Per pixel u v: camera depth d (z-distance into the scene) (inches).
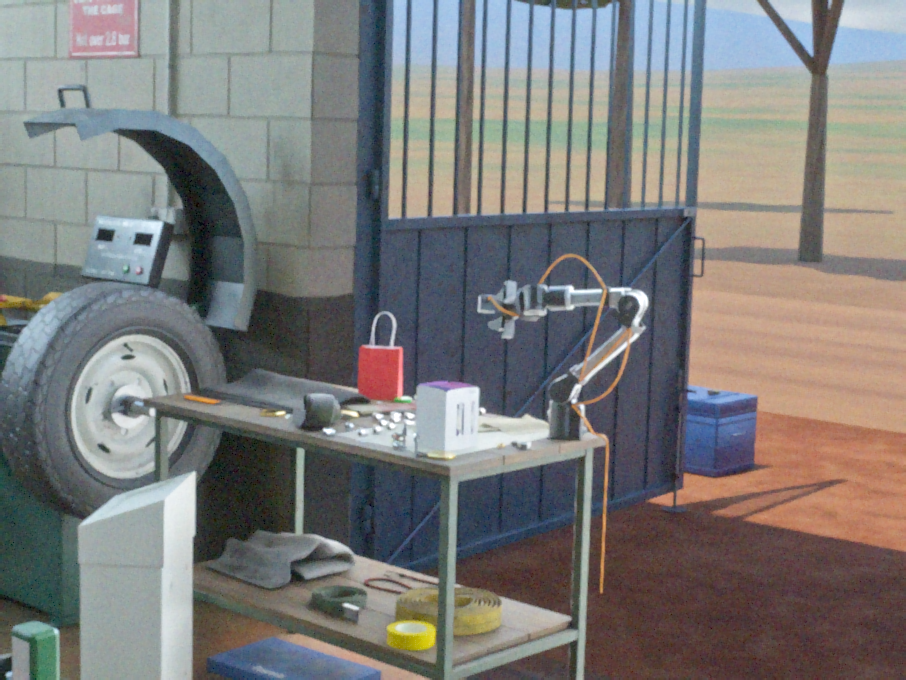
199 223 204.62
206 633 196.82
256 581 176.96
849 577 231.53
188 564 171.98
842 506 276.84
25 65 235.95
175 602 166.55
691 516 266.45
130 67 218.30
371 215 203.54
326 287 199.27
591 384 248.51
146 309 190.05
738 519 265.26
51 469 182.81
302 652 185.95
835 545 249.80
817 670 190.21
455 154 215.17
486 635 161.39
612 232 248.82
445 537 150.03
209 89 207.15
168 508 161.28
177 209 211.60
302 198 196.56
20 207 239.44
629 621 207.61
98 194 225.57
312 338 198.47
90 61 224.53
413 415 170.43
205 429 198.59
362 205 202.18
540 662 189.73
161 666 161.86
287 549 178.28
